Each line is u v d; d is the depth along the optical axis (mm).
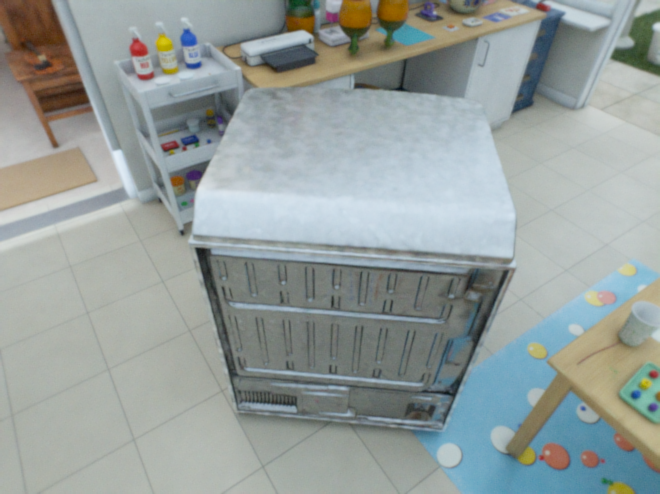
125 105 2176
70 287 2089
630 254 2298
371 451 1582
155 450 1576
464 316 1155
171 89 1855
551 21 2963
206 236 1030
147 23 2024
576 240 2366
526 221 2468
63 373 1780
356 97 1376
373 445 1597
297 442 1600
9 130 3044
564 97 3389
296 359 1369
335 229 1013
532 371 1815
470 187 1059
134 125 2189
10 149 2884
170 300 2043
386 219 1007
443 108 1334
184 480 1508
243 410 1635
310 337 1297
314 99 1363
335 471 1534
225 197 1029
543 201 2594
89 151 2886
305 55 2084
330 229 1013
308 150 1162
